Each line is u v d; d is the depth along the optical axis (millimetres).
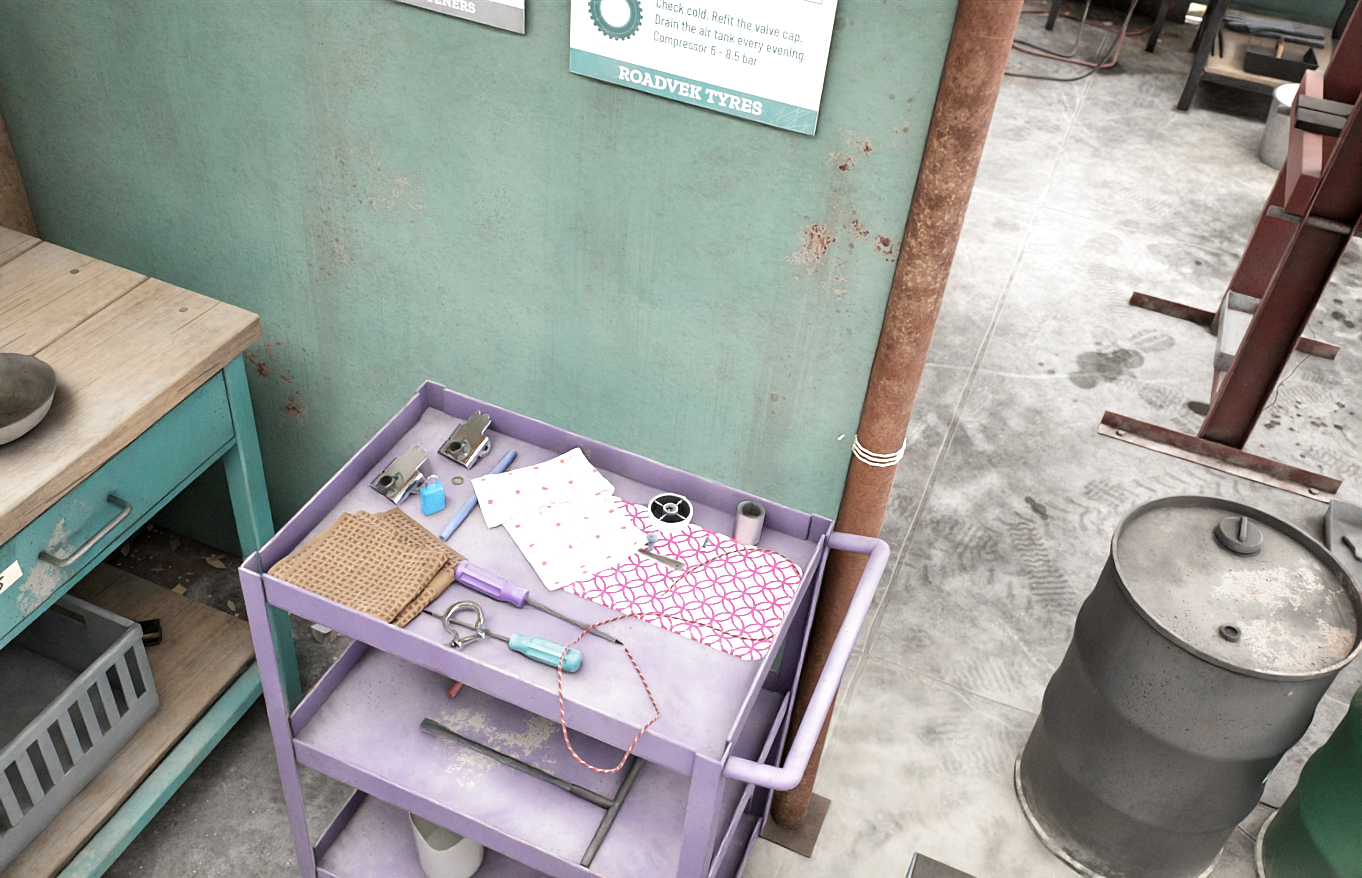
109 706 1830
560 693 1302
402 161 1607
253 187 1744
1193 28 5145
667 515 1564
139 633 1835
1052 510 2756
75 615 2084
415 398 1669
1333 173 2516
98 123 1795
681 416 1668
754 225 1448
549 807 1603
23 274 1693
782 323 1512
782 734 1785
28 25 1738
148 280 1707
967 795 2160
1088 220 3807
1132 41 4982
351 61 1548
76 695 1745
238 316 1660
